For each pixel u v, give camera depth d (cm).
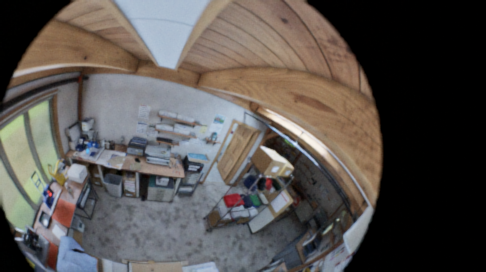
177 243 183.5
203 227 229.4
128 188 223.6
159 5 8.2
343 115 10.1
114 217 181.7
